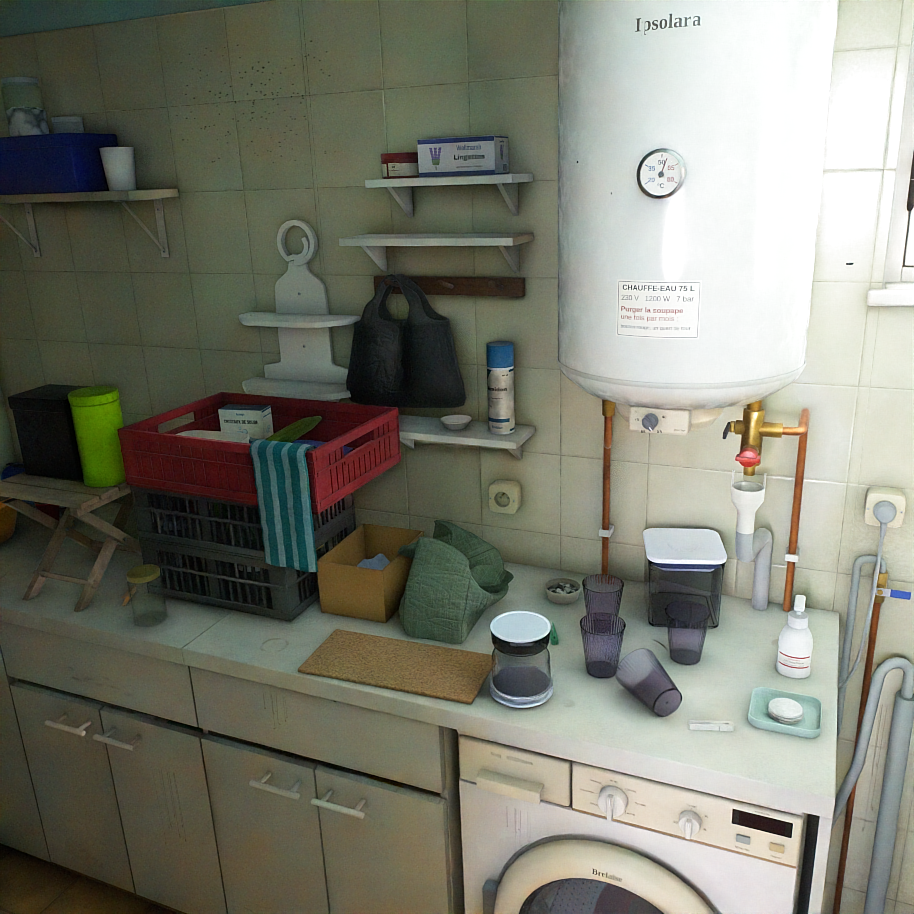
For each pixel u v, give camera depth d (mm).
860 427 1676
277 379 2188
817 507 1756
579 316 1422
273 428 2069
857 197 1558
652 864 1466
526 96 1737
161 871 2054
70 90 2186
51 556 2043
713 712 1492
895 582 1740
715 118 1216
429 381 1926
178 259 2213
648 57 1217
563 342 1493
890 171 1525
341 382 2114
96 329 2401
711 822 1405
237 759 1818
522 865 1558
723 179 1242
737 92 1205
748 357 1334
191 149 2095
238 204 2089
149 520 1914
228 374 2263
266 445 1659
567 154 1380
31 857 2396
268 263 2107
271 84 1956
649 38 1209
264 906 1936
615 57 1246
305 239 2026
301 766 1745
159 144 2128
